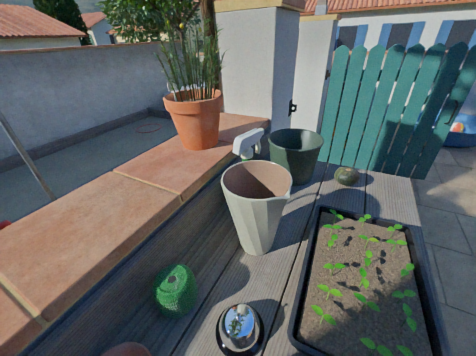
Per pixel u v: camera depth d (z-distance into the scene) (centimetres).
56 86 288.4
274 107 87.2
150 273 42.7
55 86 287.4
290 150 62.9
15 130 262.4
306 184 71.7
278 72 82.5
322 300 36.8
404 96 172.5
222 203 64.1
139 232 39.4
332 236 44.4
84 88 318.2
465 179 211.0
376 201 63.3
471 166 229.9
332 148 212.6
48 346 28.6
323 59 180.0
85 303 33.1
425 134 181.8
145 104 416.4
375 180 72.1
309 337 32.4
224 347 34.4
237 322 34.3
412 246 44.8
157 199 46.0
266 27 72.3
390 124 186.0
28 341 27.1
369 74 172.1
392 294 34.4
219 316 38.6
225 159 62.3
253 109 89.4
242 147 52.0
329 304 36.2
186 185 50.0
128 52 364.7
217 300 41.4
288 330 32.4
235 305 36.9
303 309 35.8
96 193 48.7
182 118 58.4
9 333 25.7
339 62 174.0
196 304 40.9
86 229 39.5
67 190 221.6
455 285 125.6
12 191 224.0
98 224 40.4
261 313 39.2
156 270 44.1
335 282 39.4
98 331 34.7
